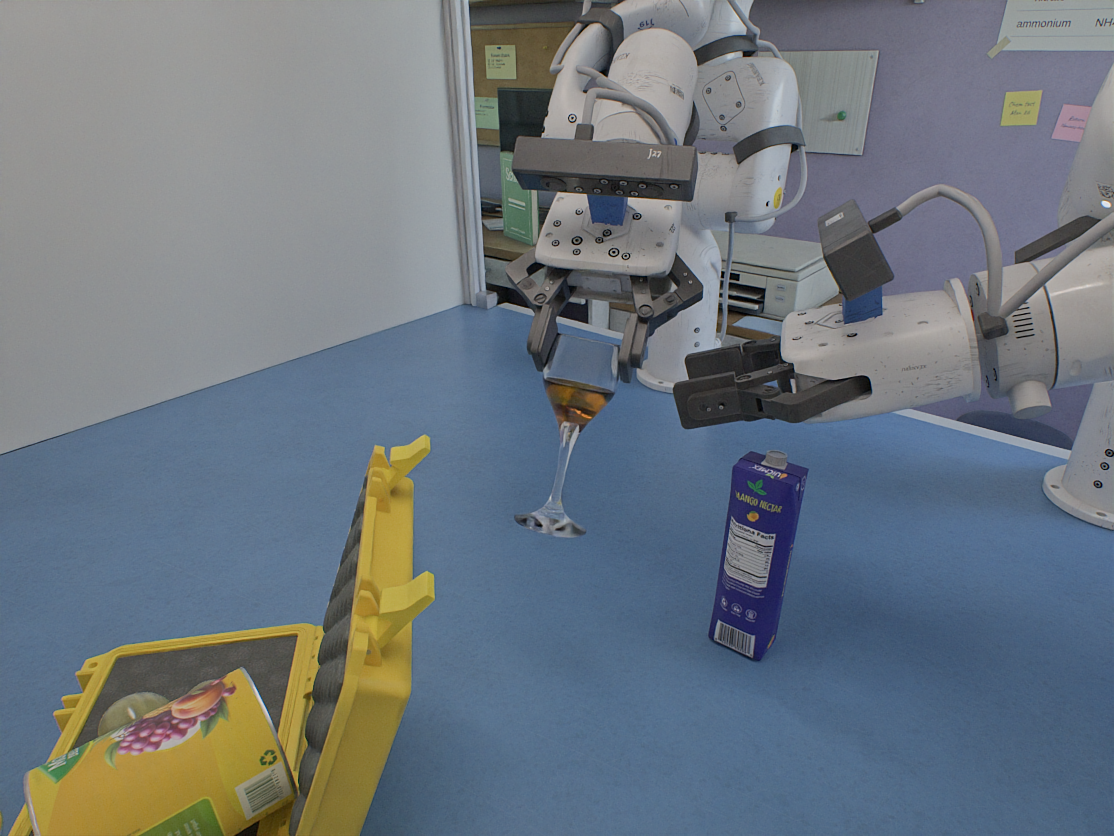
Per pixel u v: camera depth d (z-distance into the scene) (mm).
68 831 334
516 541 745
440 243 1352
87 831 336
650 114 539
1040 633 621
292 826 367
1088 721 541
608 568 705
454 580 692
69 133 883
